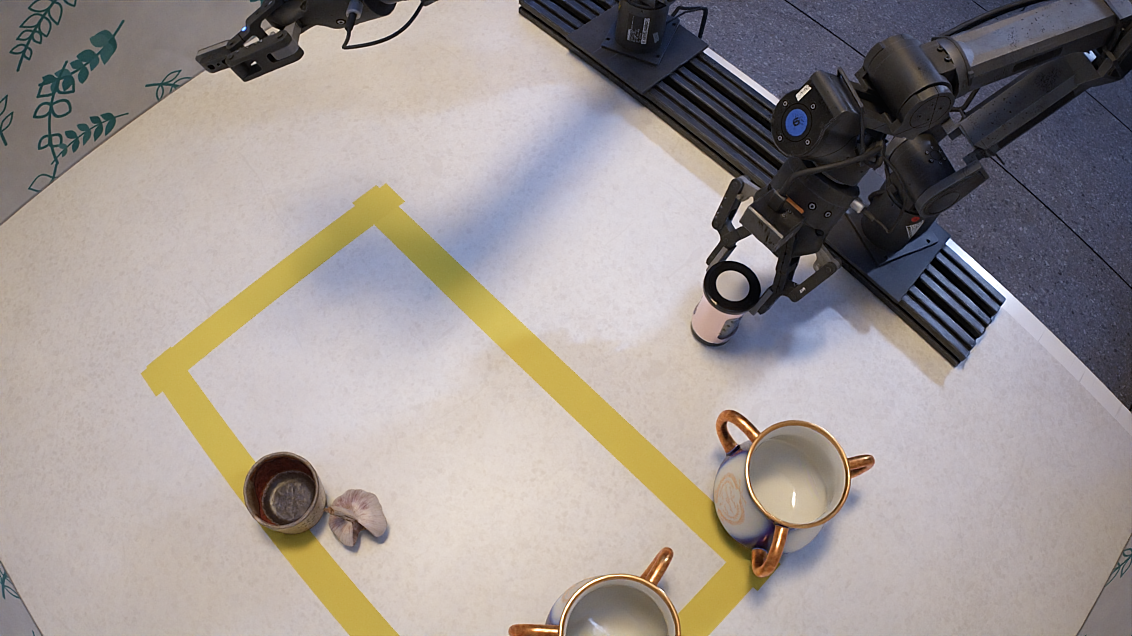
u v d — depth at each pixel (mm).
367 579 748
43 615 701
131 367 833
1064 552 775
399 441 812
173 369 834
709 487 804
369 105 1007
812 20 2324
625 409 838
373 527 737
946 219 2010
